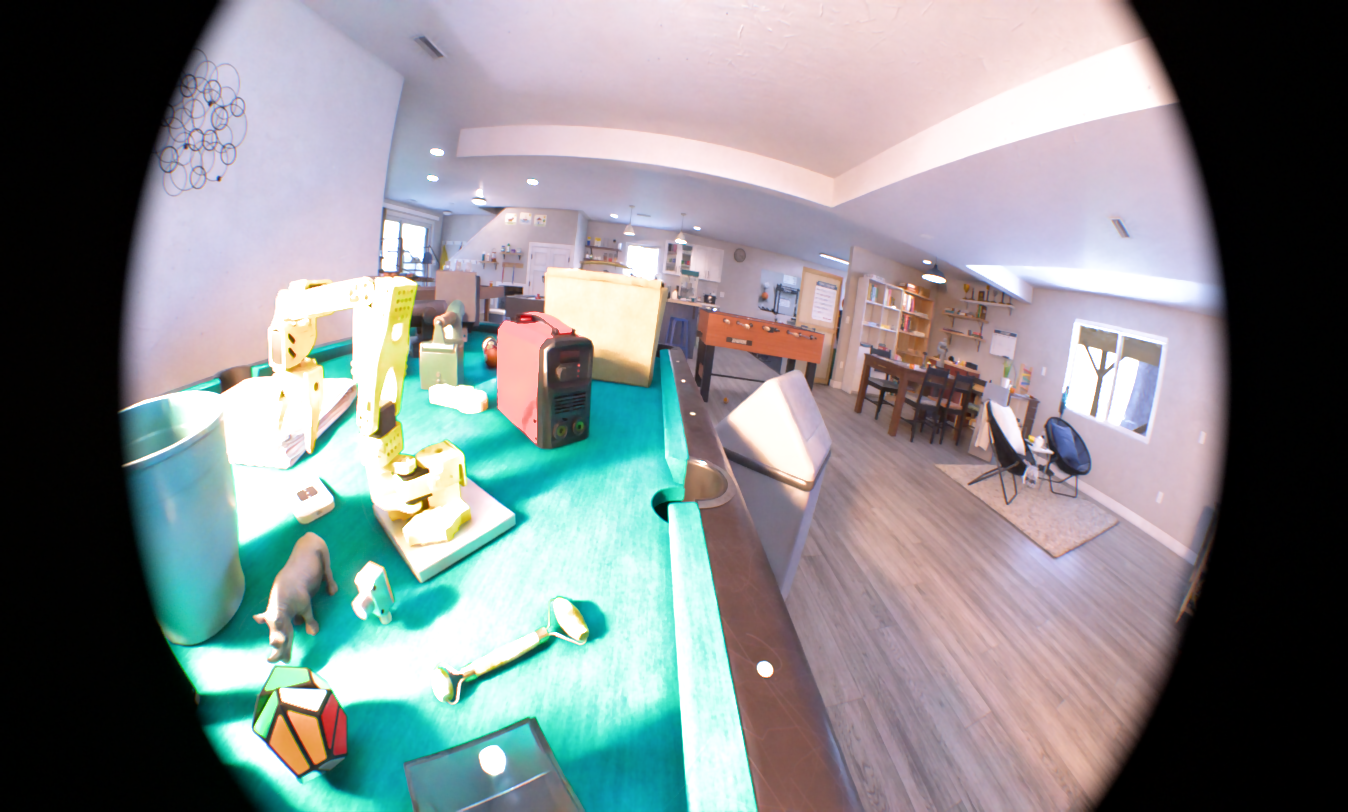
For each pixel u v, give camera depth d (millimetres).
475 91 2022
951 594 1238
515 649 225
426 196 5403
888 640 1045
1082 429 2410
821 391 5484
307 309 218
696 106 2263
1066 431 2316
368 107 1368
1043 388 3155
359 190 1522
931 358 5438
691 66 1763
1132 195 578
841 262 7351
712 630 255
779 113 2117
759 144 2711
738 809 122
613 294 1033
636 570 366
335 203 1337
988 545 1586
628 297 1036
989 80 947
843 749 666
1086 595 917
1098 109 456
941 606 1175
